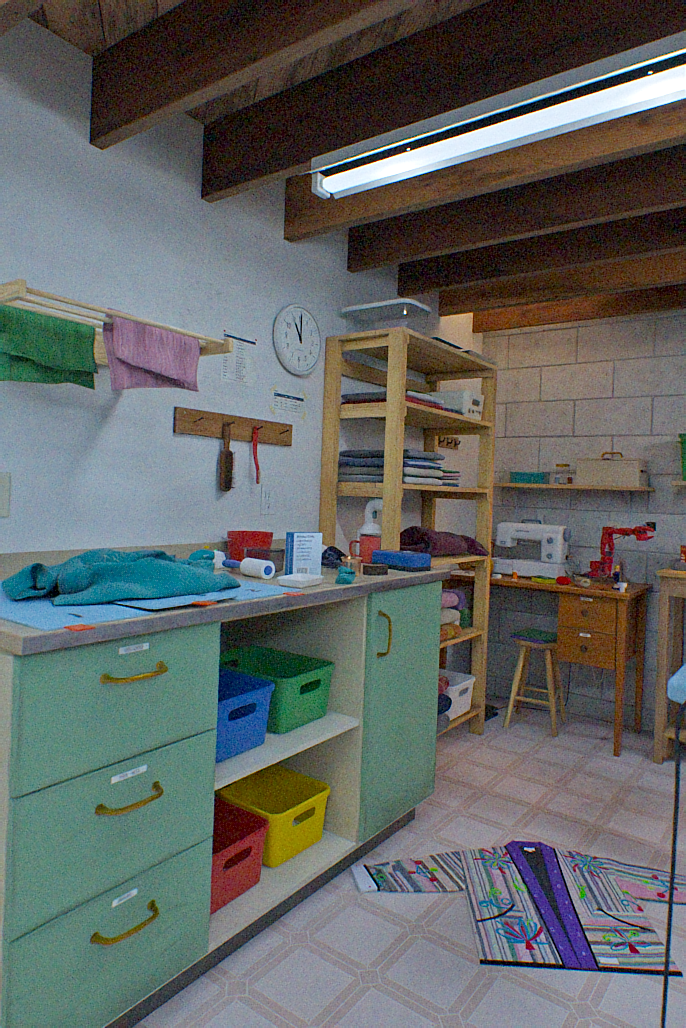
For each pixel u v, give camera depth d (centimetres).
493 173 202.6
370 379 299.6
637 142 178.2
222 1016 145.8
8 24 139.0
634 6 140.3
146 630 130.2
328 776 205.7
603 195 223.0
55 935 119.6
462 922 181.0
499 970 163.2
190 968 154.7
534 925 179.3
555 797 259.0
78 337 165.3
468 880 199.3
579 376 362.3
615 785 272.0
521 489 380.5
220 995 151.8
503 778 274.6
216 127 216.1
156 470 209.2
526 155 196.5
